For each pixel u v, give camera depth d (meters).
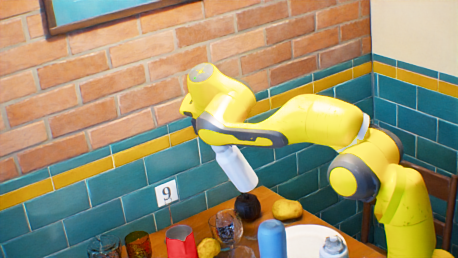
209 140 1.575
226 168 1.893
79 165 1.878
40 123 1.770
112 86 1.869
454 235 2.379
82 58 1.789
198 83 1.590
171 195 1.984
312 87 2.329
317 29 2.265
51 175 1.835
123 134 1.936
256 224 2.078
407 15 2.244
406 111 2.403
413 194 1.331
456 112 2.192
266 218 2.105
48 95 1.761
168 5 1.876
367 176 1.329
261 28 2.125
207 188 2.182
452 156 2.271
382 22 2.361
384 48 2.396
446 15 2.095
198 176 2.145
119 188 1.980
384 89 2.468
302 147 2.385
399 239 1.362
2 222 1.782
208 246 1.886
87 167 1.896
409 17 2.239
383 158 1.374
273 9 2.128
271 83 2.213
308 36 2.250
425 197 1.347
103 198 1.957
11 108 1.708
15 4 1.633
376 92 2.511
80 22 1.733
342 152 1.393
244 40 2.096
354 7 2.341
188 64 2.000
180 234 1.940
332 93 2.397
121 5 1.801
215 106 1.575
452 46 2.116
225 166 1.885
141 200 2.040
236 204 2.101
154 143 2.009
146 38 1.890
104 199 1.960
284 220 2.082
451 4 2.061
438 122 2.280
